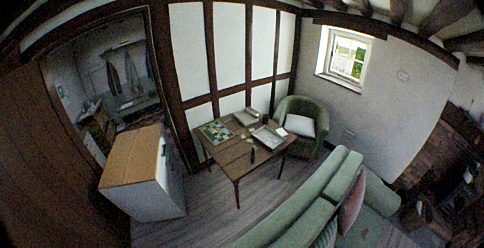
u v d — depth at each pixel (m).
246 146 1.278
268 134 1.404
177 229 1.243
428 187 1.040
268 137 1.369
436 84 0.595
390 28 0.826
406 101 0.997
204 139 1.348
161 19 0.810
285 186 1.725
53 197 0.306
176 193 1.317
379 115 1.358
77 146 0.751
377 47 1.070
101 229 0.669
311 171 1.889
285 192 1.656
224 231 1.280
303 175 1.844
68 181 0.513
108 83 2.196
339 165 0.955
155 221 1.271
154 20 0.781
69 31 0.350
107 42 1.799
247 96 1.809
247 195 1.639
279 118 1.743
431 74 0.618
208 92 1.445
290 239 0.547
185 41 1.038
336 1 0.927
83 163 0.766
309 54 1.870
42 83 0.306
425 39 0.524
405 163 1.145
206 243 1.159
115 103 2.532
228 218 1.402
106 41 1.772
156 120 2.914
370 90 1.361
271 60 1.756
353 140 1.793
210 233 1.252
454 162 0.644
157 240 1.096
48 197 0.259
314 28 1.607
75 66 1.450
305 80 2.125
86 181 0.740
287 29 1.638
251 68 1.624
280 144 1.259
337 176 0.827
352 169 0.843
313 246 0.569
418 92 0.830
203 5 0.940
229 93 1.614
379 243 0.889
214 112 1.613
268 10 1.325
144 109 3.099
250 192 1.671
